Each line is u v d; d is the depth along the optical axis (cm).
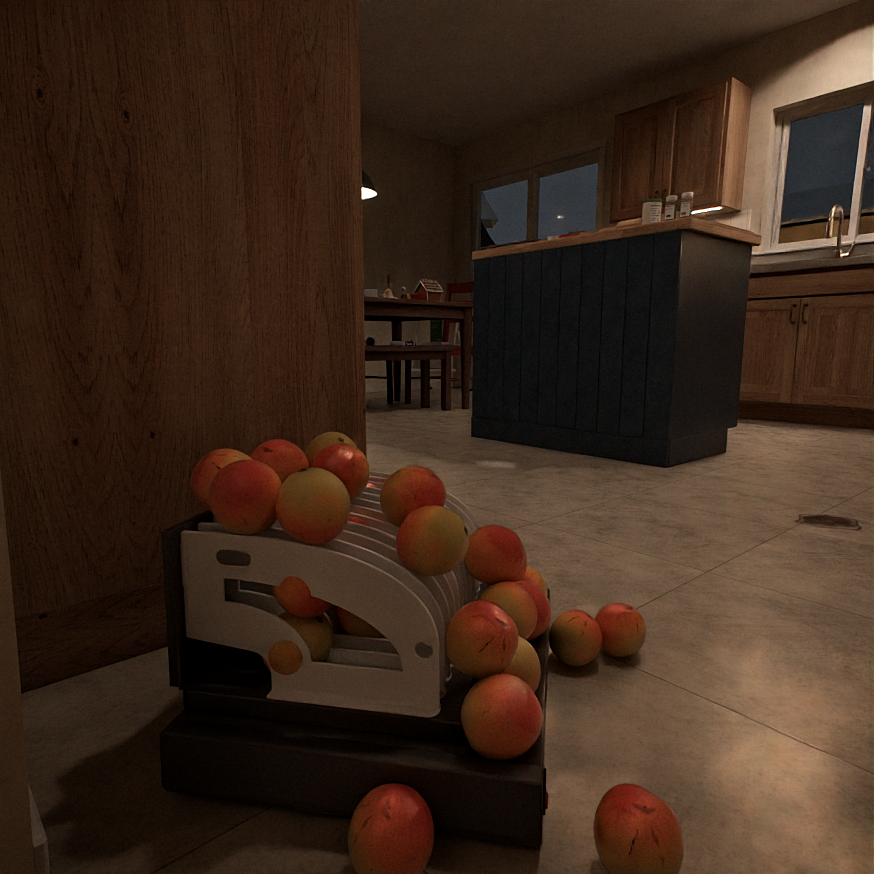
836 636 101.2
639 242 233.8
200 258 93.3
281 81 98.8
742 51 421.4
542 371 273.9
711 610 110.1
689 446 245.0
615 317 244.3
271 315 101.9
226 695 65.6
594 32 402.4
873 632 102.8
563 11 377.3
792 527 159.9
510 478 215.7
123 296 87.0
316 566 62.8
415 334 620.6
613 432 250.0
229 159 94.6
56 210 80.8
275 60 97.8
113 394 87.5
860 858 58.5
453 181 631.5
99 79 82.5
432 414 409.0
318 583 63.0
